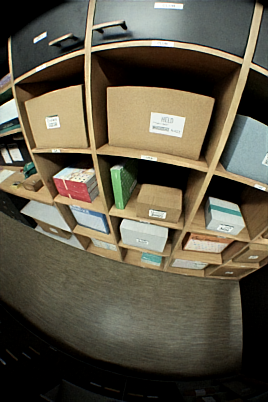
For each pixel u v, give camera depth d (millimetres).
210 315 1063
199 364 691
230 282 1344
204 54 182
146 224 893
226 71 249
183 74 401
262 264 950
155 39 159
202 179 498
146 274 1340
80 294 1046
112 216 787
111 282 1212
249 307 900
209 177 454
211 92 490
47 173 617
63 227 1040
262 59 137
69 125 379
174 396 332
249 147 356
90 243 1371
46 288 972
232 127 392
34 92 305
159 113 358
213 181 902
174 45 169
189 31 131
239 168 422
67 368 369
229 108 273
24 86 237
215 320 1022
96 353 675
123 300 1102
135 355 732
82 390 234
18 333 402
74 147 454
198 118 347
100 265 1321
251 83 263
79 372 385
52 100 295
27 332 501
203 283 1326
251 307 876
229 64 195
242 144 356
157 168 908
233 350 766
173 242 1001
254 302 869
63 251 1331
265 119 504
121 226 851
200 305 1142
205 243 934
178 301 1163
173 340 871
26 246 1219
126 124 402
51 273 1105
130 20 111
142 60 279
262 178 429
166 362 708
